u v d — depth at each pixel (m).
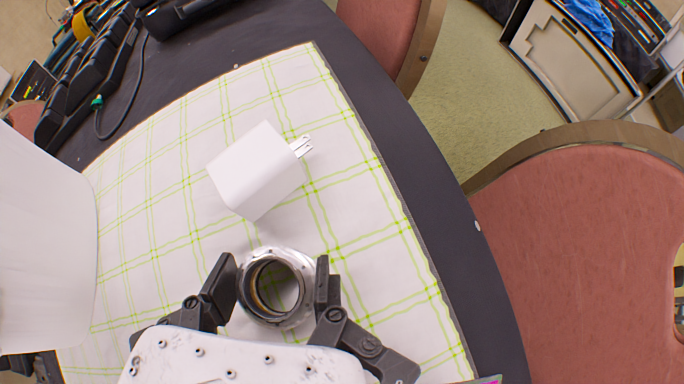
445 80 1.151
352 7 0.338
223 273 0.124
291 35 0.249
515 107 1.096
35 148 0.100
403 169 0.186
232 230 0.174
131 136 0.215
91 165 0.208
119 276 0.161
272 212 0.178
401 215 0.174
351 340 0.094
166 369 0.053
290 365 0.065
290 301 0.157
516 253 0.222
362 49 0.230
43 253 0.089
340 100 0.208
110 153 0.210
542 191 0.183
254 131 0.145
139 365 0.051
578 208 0.142
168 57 0.263
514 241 0.225
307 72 0.223
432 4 0.166
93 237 0.167
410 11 0.190
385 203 0.177
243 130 0.203
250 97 0.216
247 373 0.060
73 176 0.162
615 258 0.100
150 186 0.190
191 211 0.180
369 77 0.217
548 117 1.080
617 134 0.096
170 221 0.178
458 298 0.153
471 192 0.312
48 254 0.095
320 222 0.174
